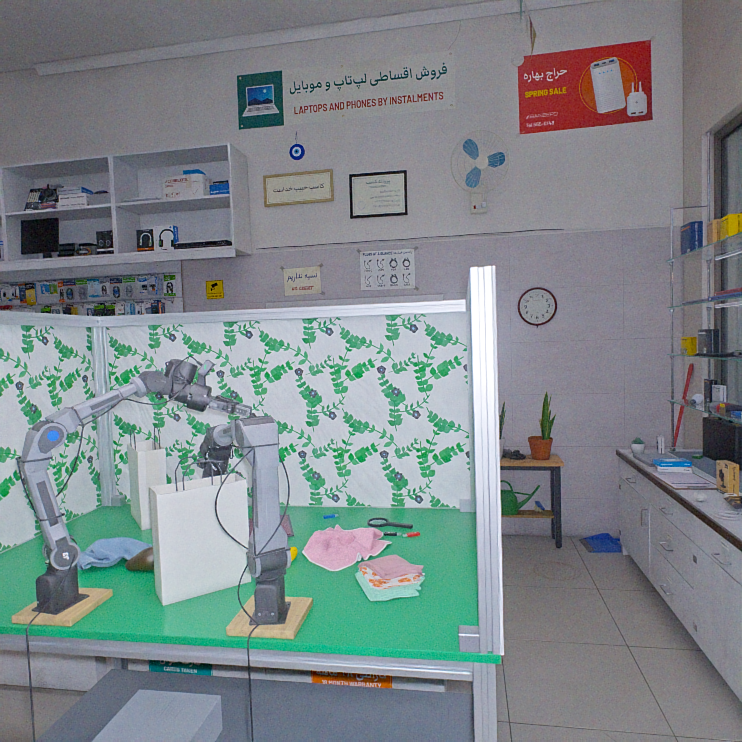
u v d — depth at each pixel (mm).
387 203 4122
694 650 2555
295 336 2024
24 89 4594
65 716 1893
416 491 1985
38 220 4406
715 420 3229
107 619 1244
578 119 3868
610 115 3830
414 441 1975
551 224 3941
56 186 4368
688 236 3295
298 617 1188
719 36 3199
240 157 4162
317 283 4255
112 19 3927
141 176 4445
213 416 2095
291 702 1926
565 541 3954
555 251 3943
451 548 1594
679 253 3805
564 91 3872
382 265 4158
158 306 4392
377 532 1665
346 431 2014
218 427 1416
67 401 1979
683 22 3704
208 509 1352
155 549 1350
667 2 3730
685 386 3702
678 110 3757
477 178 3834
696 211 3574
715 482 2790
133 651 1192
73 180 4550
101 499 2149
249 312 2006
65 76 4523
